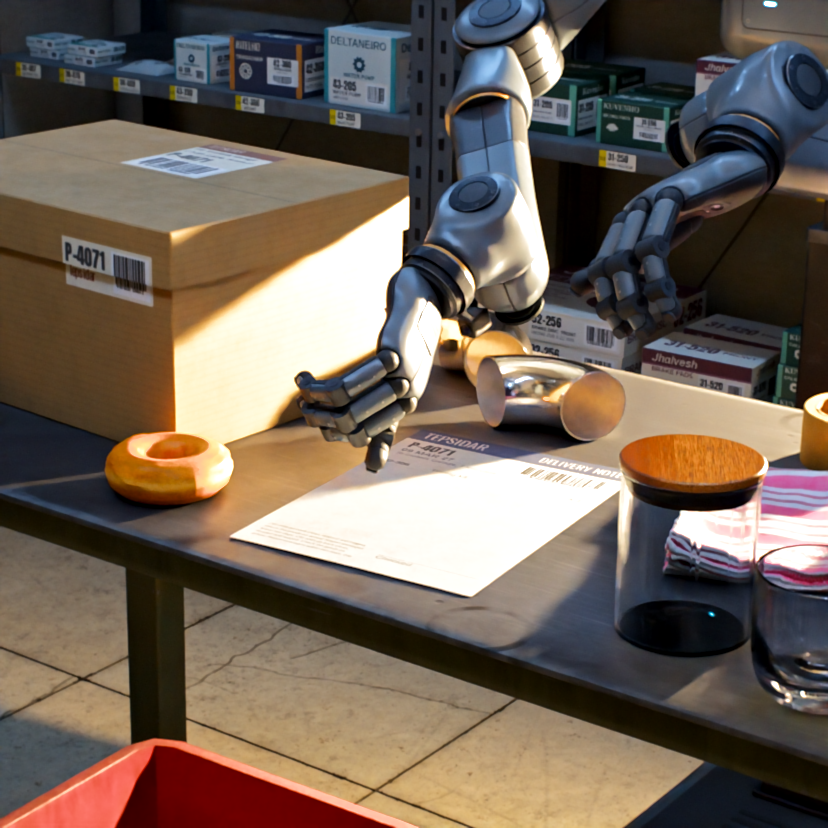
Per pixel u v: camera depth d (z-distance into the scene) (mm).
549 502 1639
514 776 3057
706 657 1373
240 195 1782
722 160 1434
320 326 1822
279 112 3356
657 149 2989
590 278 1414
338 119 3285
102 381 1756
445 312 1667
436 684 3345
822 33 2008
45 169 1872
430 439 1778
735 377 3000
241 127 4047
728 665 1362
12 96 3998
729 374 3005
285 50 3344
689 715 1295
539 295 1746
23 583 3709
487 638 1397
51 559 3816
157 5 4051
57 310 1773
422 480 1683
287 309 1784
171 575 1599
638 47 3471
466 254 1658
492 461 1729
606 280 1404
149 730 2437
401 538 1561
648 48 3460
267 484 1671
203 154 1946
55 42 3692
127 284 1704
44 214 1747
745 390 2997
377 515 1606
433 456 1738
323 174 1868
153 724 2430
